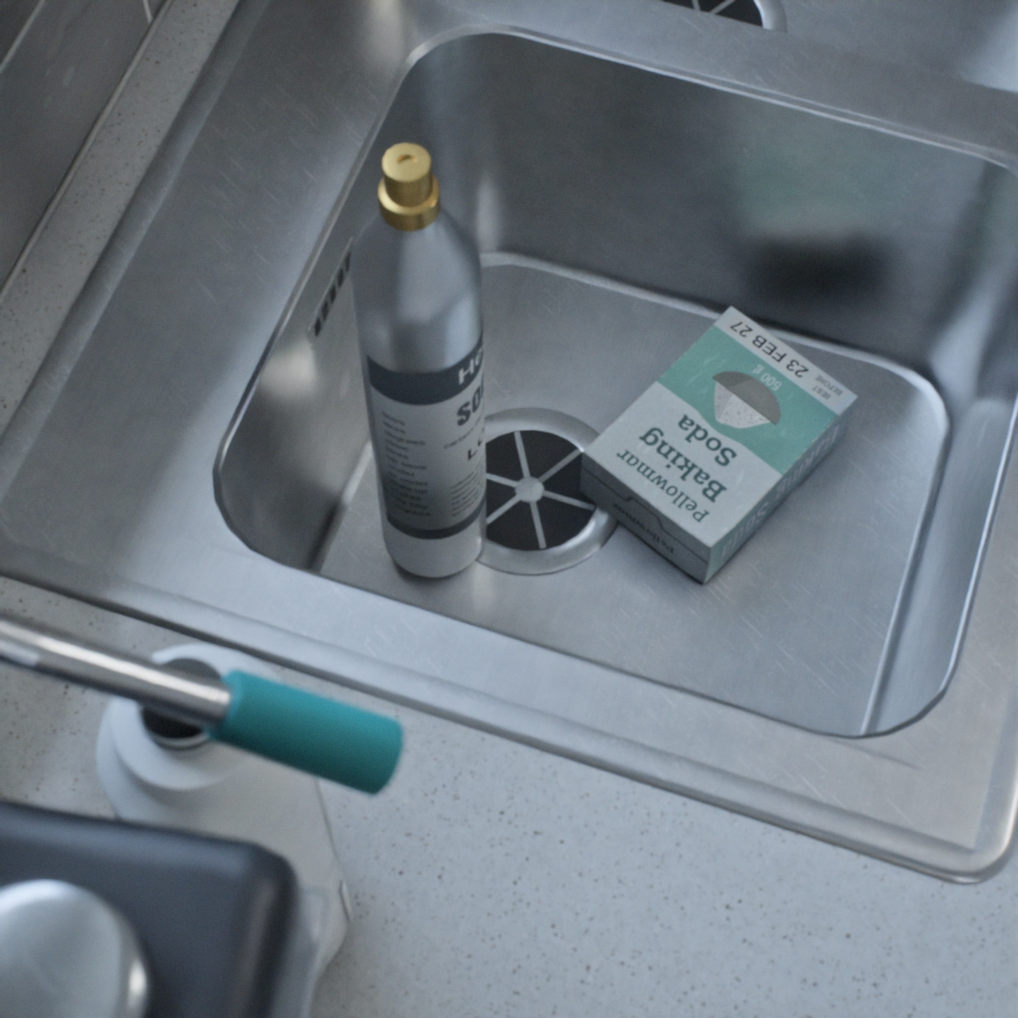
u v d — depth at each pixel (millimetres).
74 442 895
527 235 1160
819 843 805
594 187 1103
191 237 952
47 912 394
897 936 786
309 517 1049
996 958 782
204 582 860
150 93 999
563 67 1029
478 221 1151
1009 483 886
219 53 1008
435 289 822
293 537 1031
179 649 588
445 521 1004
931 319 1097
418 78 1024
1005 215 1001
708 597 1067
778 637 1056
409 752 824
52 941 391
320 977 778
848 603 1066
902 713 942
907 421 1122
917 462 1109
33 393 907
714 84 1004
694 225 1101
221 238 952
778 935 786
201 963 401
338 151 978
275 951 408
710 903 793
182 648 588
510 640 847
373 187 1005
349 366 1047
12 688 838
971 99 996
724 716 830
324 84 999
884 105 993
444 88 1047
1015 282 1014
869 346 1139
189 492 883
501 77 1050
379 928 787
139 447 894
